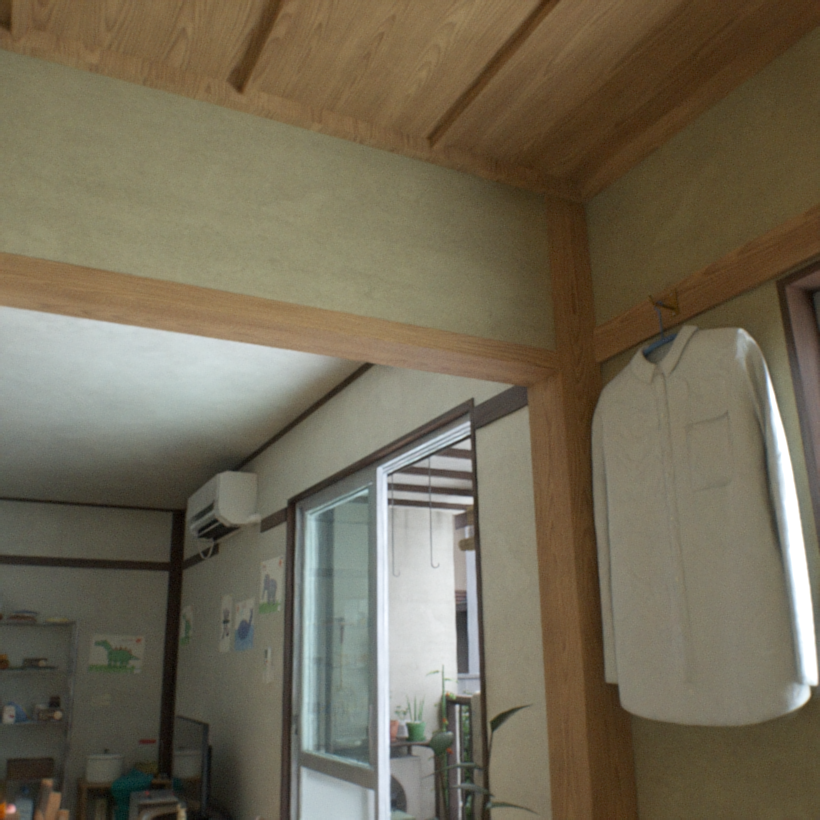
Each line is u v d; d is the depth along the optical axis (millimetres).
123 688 5818
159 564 6165
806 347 1455
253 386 3521
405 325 1730
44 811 2684
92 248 1477
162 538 6241
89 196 1502
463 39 1568
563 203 2046
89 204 1498
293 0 1434
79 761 5557
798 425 1425
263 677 3938
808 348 1457
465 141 1886
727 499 1465
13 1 1412
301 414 3919
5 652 5541
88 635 5813
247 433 4248
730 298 1596
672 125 1771
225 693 4653
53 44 1520
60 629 5740
